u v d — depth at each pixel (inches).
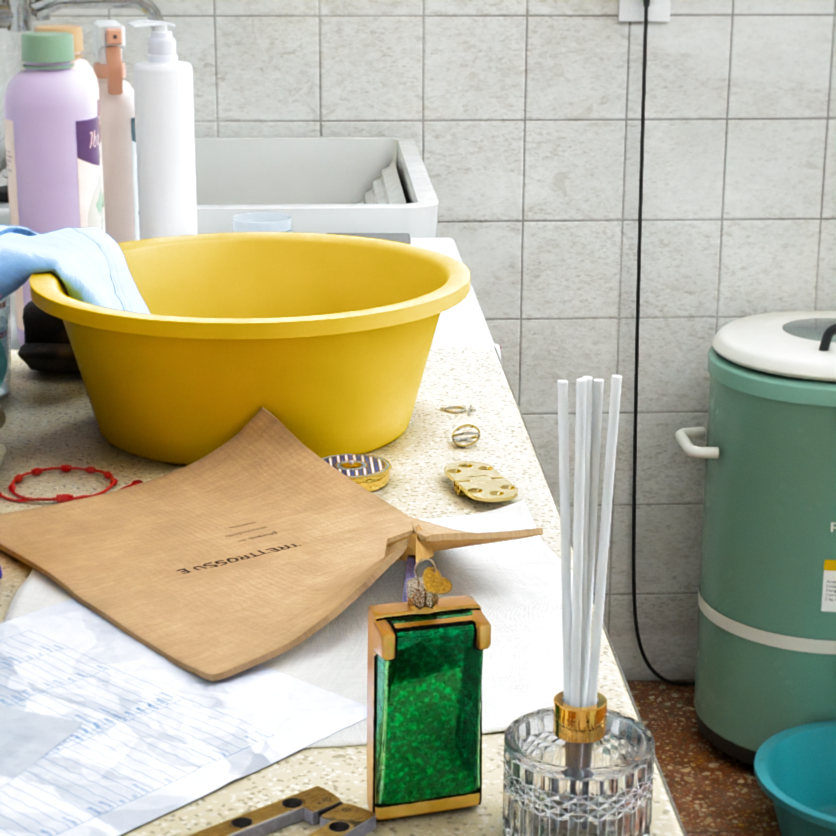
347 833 29.49
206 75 106.95
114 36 75.66
